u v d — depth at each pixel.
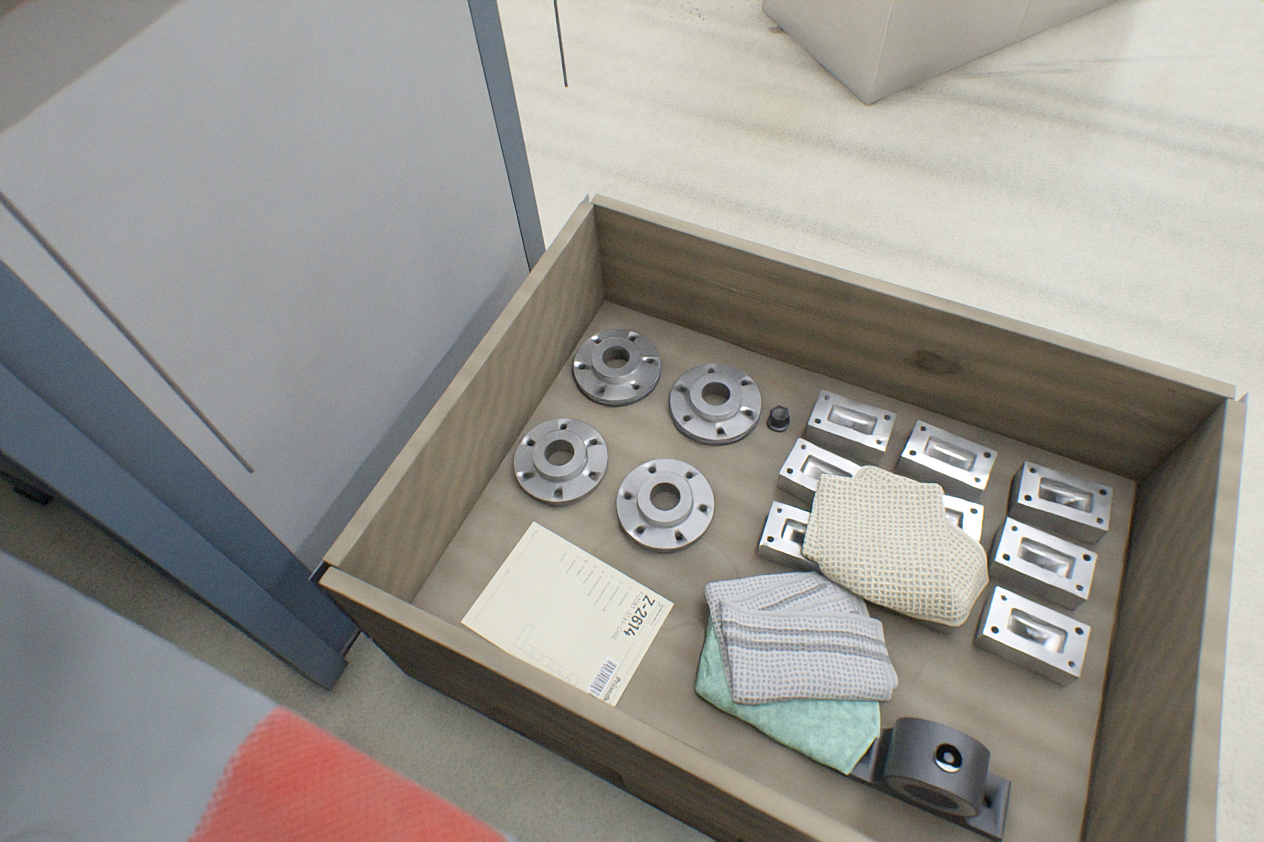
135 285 0.625
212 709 0.452
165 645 0.473
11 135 0.513
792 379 1.146
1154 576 0.889
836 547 0.940
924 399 1.093
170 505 0.732
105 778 0.435
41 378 0.581
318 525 0.949
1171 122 1.618
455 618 0.976
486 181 1.027
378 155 0.827
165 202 0.625
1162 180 1.532
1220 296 1.376
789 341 1.123
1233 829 0.954
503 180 1.064
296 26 0.681
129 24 0.555
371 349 0.925
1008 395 1.018
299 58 0.695
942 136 1.627
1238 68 1.697
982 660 0.924
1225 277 1.398
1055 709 0.893
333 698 1.073
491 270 1.114
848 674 0.876
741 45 1.824
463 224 1.011
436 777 1.015
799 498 1.041
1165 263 1.421
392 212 0.877
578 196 1.582
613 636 0.954
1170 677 0.769
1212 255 1.426
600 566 1.002
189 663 0.466
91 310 0.599
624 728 0.714
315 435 0.886
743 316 1.125
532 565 1.007
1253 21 1.777
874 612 0.959
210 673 0.463
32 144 0.525
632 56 1.820
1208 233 1.454
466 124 0.948
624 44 1.846
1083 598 0.921
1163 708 0.761
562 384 1.159
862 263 1.453
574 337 1.177
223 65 0.631
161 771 0.435
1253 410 1.253
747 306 1.104
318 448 0.899
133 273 0.620
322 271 0.808
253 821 0.405
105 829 0.422
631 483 1.052
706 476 1.066
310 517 0.930
